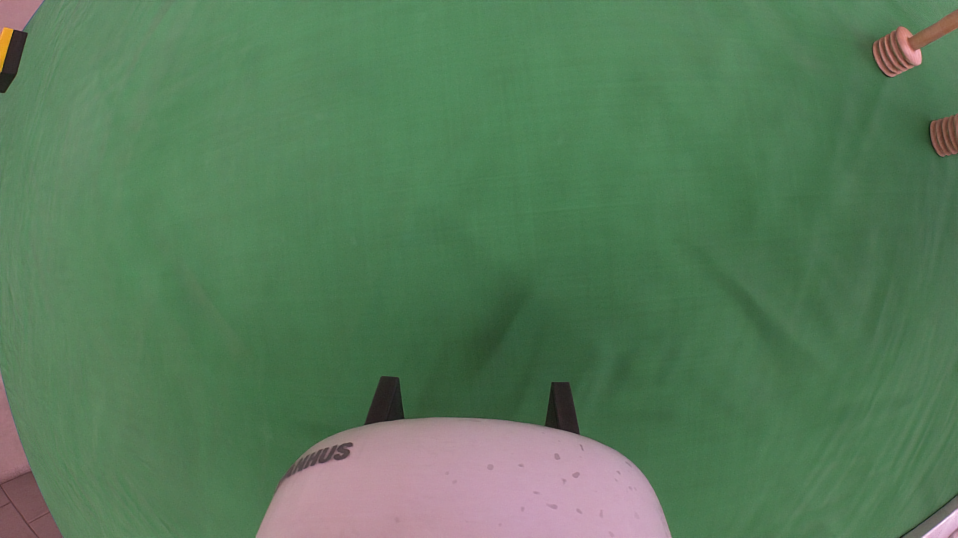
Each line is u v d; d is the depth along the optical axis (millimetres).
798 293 139
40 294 227
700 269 146
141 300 194
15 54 227
